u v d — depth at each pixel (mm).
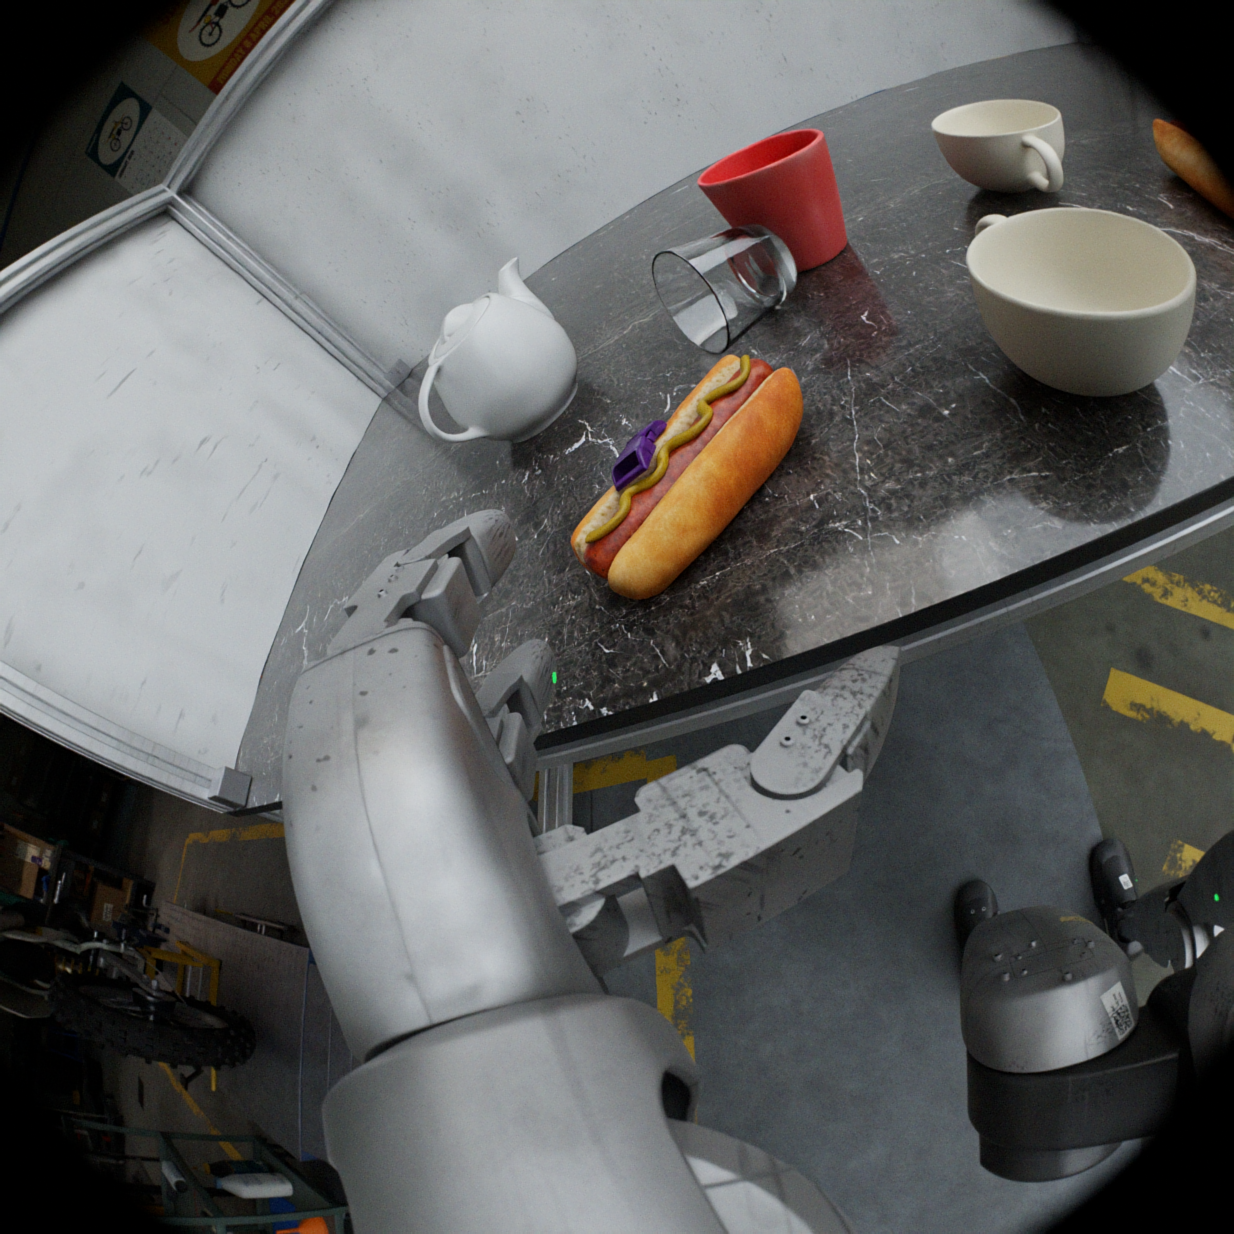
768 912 85
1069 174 227
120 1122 1878
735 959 822
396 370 947
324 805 67
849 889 779
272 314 784
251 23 616
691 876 74
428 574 132
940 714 831
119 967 993
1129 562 175
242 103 476
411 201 709
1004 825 674
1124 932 426
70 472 426
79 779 5903
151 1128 1579
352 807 66
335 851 62
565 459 398
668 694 238
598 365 455
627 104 593
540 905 64
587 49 513
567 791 994
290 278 784
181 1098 1535
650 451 248
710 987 816
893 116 440
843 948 730
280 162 597
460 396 400
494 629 341
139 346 536
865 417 247
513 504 410
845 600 208
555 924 64
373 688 84
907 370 244
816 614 214
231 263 697
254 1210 935
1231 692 484
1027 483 178
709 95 573
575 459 389
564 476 386
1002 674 789
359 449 878
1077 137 236
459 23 455
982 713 783
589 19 470
